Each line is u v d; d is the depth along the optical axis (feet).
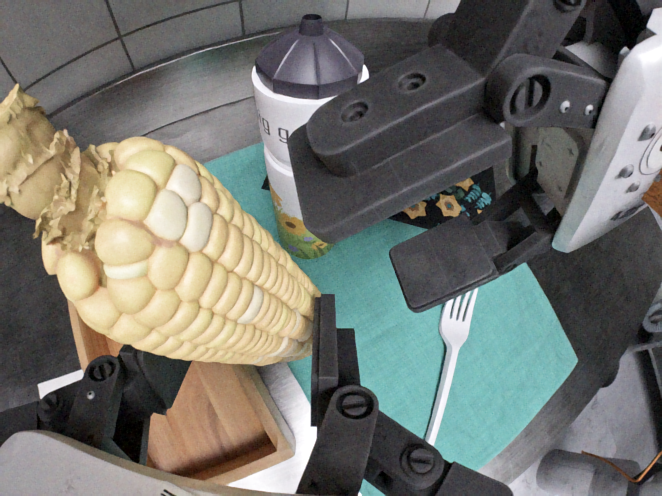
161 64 0.912
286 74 0.378
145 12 0.716
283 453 0.591
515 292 0.986
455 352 0.839
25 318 0.763
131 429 0.216
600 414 1.322
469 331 0.915
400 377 0.842
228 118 1.223
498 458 0.736
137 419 0.223
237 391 0.760
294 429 0.761
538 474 1.158
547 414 0.799
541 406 0.806
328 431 0.186
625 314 0.986
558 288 1.014
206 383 0.759
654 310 3.393
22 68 0.560
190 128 1.187
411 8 1.165
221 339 0.192
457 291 0.356
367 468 0.193
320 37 0.369
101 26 0.658
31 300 0.797
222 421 0.719
